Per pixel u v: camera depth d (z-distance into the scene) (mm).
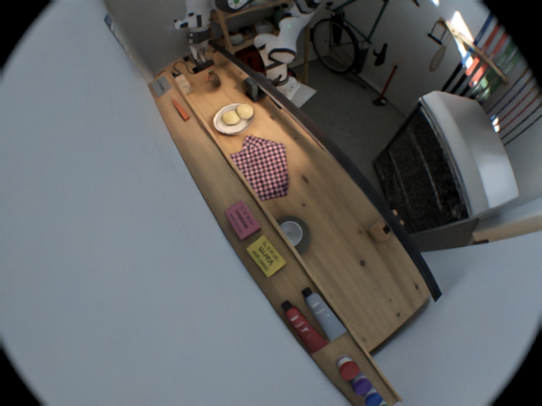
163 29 932
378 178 1604
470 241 1322
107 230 88
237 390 90
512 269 271
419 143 957
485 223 1205
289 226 648
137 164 179
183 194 291
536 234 208
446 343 341
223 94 895
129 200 130
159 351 68
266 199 727
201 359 90
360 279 623
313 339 313
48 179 54
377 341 551
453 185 725
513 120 523
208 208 409
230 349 125
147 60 1087
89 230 73
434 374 275
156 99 534
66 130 78
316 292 351
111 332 52
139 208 139
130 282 84
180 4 810
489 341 192
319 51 1988
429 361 336
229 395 81
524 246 256
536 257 172
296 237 650
